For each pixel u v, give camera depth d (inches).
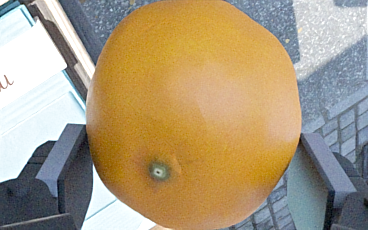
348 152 101.16
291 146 5.06
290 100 4.97
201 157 4.57
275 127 4.78
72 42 16.33
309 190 5.07
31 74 16.93
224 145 4.56
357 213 4.02
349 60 81.98
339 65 81.58
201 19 4.76
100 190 22.20
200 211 4.85
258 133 4.65
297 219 5.52
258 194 5.05
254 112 4.60
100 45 18.41
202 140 4.53
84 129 5.52
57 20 15.62
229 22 4.84
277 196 99.16
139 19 4.95
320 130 91.82
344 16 74.60
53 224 3.33
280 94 4.81
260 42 4.89
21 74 16.75
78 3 16.96
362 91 89.58
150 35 4.73
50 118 18.42
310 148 5.29
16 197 4.04
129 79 4.62
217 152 4.57
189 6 4.91
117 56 4.77
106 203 22.95
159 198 4.93
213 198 4.77
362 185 4.93
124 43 4.81
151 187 4.89
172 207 4.90
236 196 4.83
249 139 4.62
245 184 4.78
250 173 4.74
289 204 5.92
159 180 4.80
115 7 55.90
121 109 4.65
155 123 4.55
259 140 4.67
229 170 4.64
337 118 91.92
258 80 4.65
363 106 93.00
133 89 4.59
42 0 16.02
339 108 89.60
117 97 4.67
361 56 82.81
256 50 4.78
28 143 18.68
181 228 5.29
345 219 3.93
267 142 4.74
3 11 15.54
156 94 4.50
